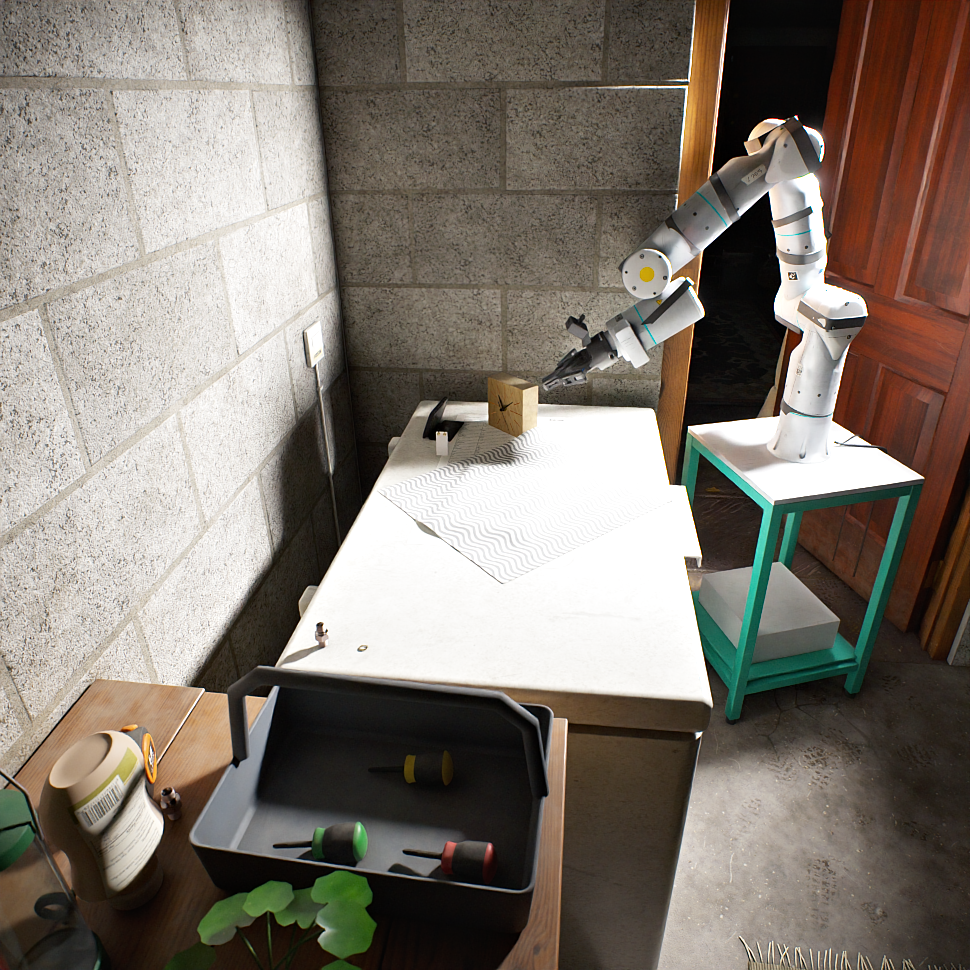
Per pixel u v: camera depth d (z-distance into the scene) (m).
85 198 0.884
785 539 2.290
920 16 1.929
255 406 1.400
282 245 1.486
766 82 7.679
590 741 0.985
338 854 0.688
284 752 0.824
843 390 2.441
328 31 1.575
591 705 0.953
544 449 1.602
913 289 2.097
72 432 0.885
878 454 1.854
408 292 1.833
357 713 0.835
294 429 1.605
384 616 1.097
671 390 1.901
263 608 1.477
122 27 0.933
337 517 1.925
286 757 0.818
